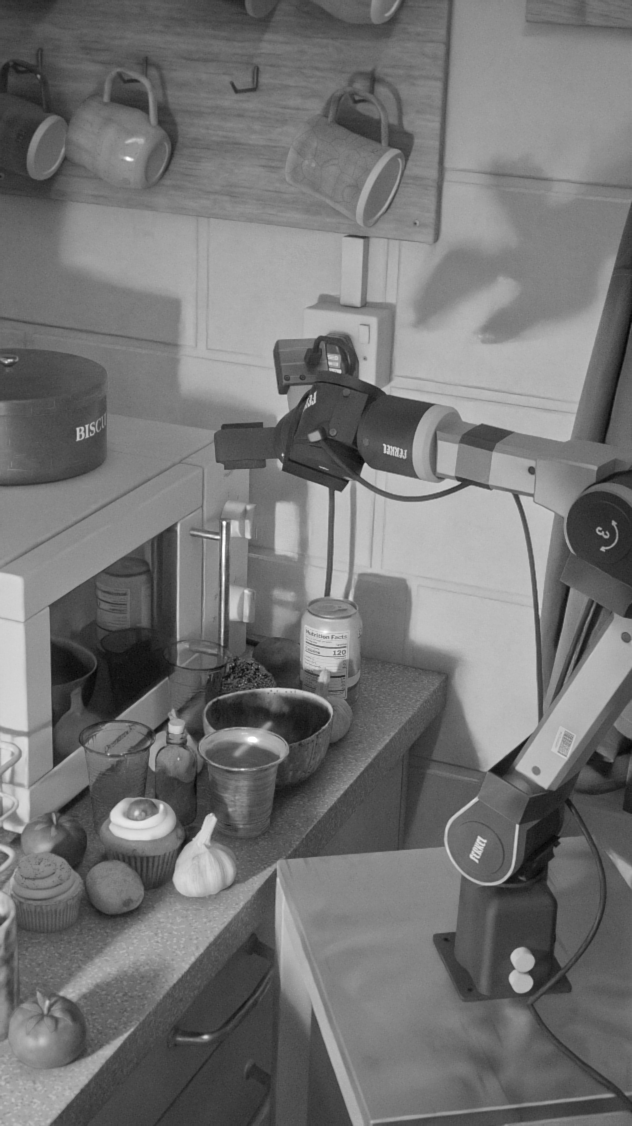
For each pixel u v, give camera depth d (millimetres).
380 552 1999
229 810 1641
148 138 1853
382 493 1336
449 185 1825
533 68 1752
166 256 1981
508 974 1371
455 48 1777
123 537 1683
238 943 1552
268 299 1949
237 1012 1583
